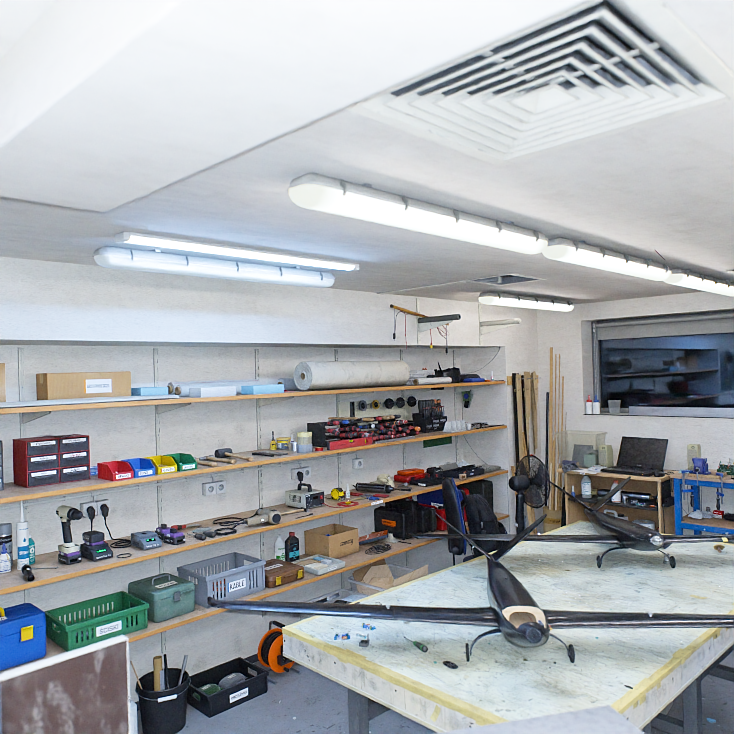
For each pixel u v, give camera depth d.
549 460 5.755
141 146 1.104
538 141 1.521
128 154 1.141
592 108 1.326
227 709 3.604
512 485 4.906
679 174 1.845
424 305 4.772
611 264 2.954
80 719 1.299
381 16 0.721
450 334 4.988
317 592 4.590
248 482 4.195
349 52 0.800
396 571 5.185
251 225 2.319
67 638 2.978
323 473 4.656
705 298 4.926
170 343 3.493
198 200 1.970
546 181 1.876
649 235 2.711
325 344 4.170
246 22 0.725
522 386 5.662
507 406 5.535
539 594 2.878
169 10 0.698
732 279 4.252
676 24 1.003
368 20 0.729
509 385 5.565
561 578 3.086
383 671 2.182
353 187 1.780
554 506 5.695
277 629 4.075
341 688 3.812
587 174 1.819
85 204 1.458
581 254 2.729
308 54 0.802
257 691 3.745
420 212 1.973
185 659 3.540
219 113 0.975
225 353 4.094
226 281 3.558
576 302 5.492
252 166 1.664
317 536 4.393
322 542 4.359
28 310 2.831
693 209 2.272
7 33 0.995
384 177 1.791
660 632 2.434
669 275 3.450
